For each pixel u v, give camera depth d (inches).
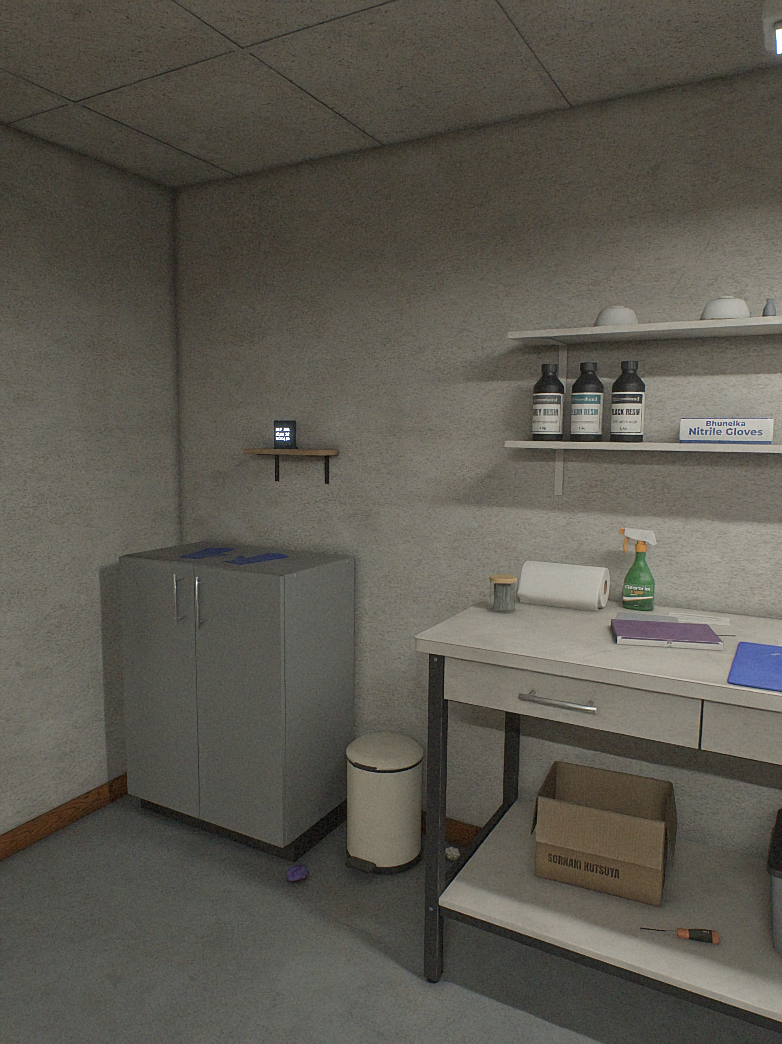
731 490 78.02
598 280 82.62
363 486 100.26
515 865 77.22
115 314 103.88
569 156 82.84
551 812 73.52
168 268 111.88
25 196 90.79
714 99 75.21
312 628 93.79
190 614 95.09
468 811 97.15
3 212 88.45
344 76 75.53
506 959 76.59
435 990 72.21
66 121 86.88
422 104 81.90
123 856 94.61
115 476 105.74
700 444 71.84
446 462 93.90
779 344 74.53
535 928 67.30
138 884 88.76
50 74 75.28
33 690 96.27
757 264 74.79
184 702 97.18
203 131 89.74
